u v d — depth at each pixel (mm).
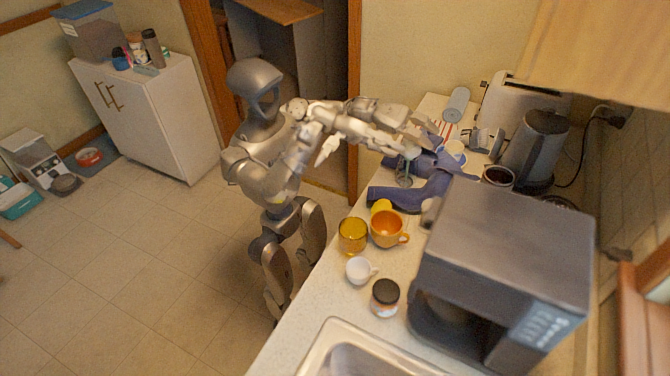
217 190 2424
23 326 1793
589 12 465
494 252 572
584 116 1308
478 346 755
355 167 2037
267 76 868
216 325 1772
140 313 1826
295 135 809
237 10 3306
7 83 2259
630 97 504
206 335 1739
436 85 1503
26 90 2360
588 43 487
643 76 482
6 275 2002
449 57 1402
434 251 576
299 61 2715
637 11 443
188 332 1751
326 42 2761
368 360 819
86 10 1930
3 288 1945
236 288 1910
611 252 714
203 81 2208
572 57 506
